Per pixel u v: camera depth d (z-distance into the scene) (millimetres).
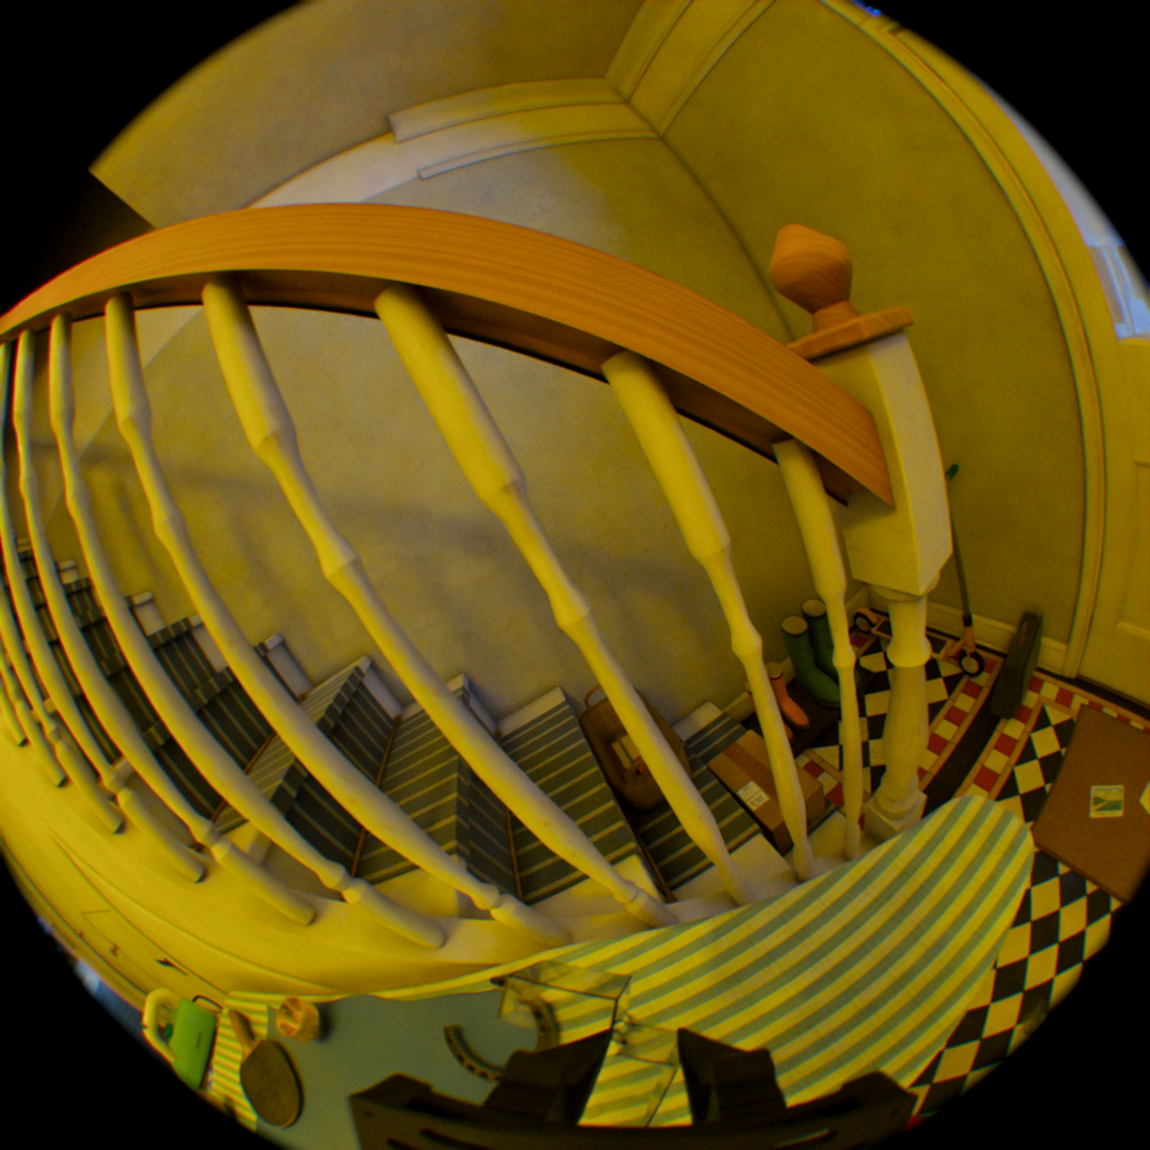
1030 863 84
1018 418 519
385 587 1011
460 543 1044
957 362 631
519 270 169
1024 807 417
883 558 324
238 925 204
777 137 547
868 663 1287
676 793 296
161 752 365
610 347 220
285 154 443
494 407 991
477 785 737
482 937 310
